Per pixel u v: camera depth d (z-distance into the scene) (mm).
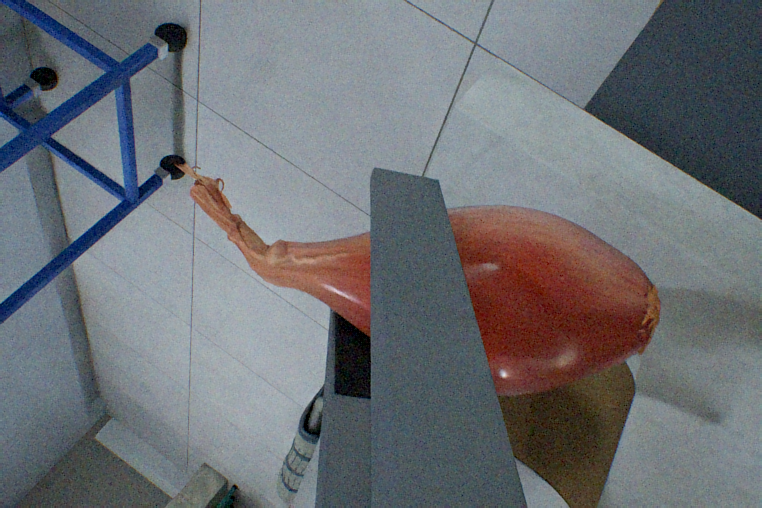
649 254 250
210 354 3065
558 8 1281
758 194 291
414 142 1669
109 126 2334
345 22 1554
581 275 168
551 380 173
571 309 166
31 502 4181
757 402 267
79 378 4011
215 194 195
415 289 142
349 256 175
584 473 235
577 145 256
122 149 1942
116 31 1999
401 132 1671
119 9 1931
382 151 1744
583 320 167
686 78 317
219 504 3961
